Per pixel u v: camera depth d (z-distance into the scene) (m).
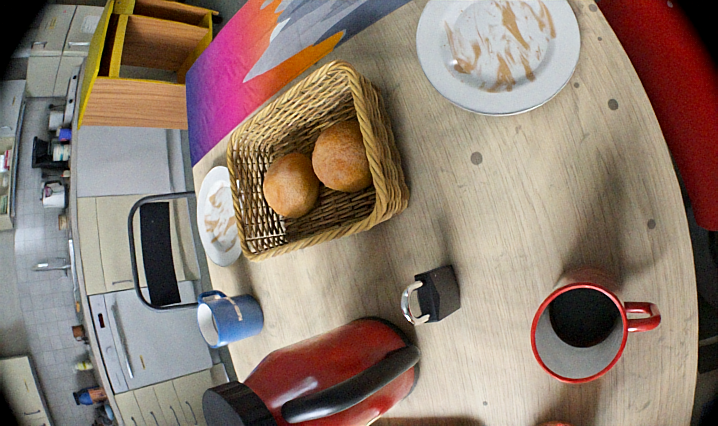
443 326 0.401
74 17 1.581
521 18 0.302
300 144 0.512
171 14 1.752
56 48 1.483
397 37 0.405
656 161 0.241
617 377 0.273
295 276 0.548
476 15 0.333
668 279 0.240
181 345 1.993
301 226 0.524
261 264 0.600
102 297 1.662
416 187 0.410
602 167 0.280
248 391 0.282
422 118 0.397
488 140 0.352
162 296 1.093
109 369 1.561
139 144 2.068
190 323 2.089
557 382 0.316
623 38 0.427
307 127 0.503
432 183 0.397
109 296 1.704
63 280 1.859
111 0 1.216
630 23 0.406
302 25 0.504
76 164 1.668
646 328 0.196
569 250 0.308
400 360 0.310
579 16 0.264
